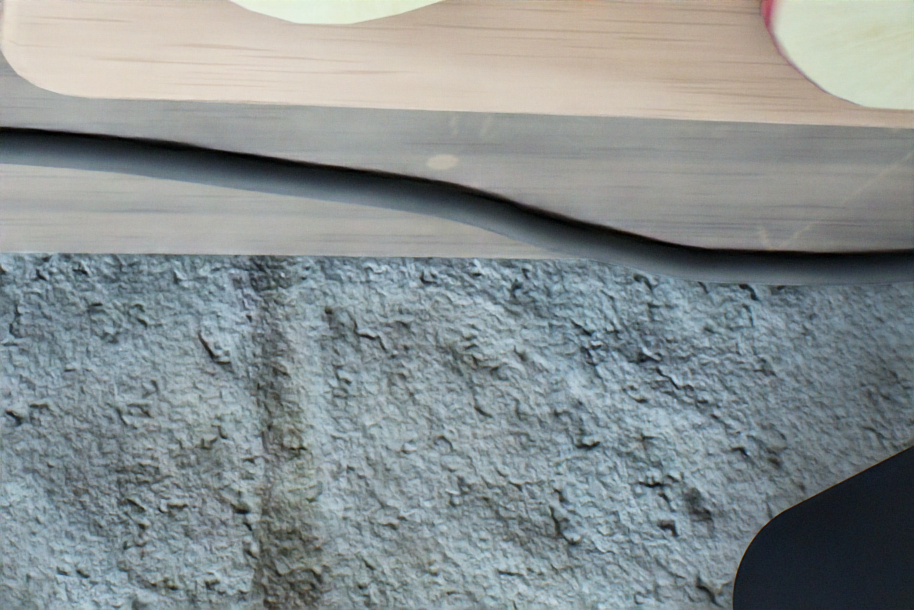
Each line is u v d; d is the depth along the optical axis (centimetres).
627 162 33.8
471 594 35.2
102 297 38.3
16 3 26.5
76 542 35.2
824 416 37.9
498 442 37.0
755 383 38.2
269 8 25.7
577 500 36.4
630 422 37.5
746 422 37.7
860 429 37.8
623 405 37.7
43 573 34.8
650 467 37.0
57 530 35.3
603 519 36.2
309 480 36.3
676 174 34.2
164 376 37.4
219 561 35.2
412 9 25.8
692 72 28.4
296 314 38.4
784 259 36.5
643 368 38.2
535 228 34.8
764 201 35.1
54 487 35.8
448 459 36.7
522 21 27.1
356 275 39.0
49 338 37.7
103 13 26.7
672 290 39.4
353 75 28.2
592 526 36.1
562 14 27.0
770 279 36.4
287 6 25.7
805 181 34.5
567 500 36.4
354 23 27.1
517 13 26.9
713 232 36.1
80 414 36.8
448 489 36.4
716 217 35.6
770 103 29.1
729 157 33.7
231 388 37.3
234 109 32.0
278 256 39.2
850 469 37.2
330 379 37.6
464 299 38.9
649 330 38.8
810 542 10.5
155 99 28.8
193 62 27.8
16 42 27.3
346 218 35.3
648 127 32.8
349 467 36.5
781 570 10.6
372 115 32.2
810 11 26.0
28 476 35.9
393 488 36.3
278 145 33.0
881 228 36.1
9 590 34.6
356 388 37.5
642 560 35.8
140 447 36.4
